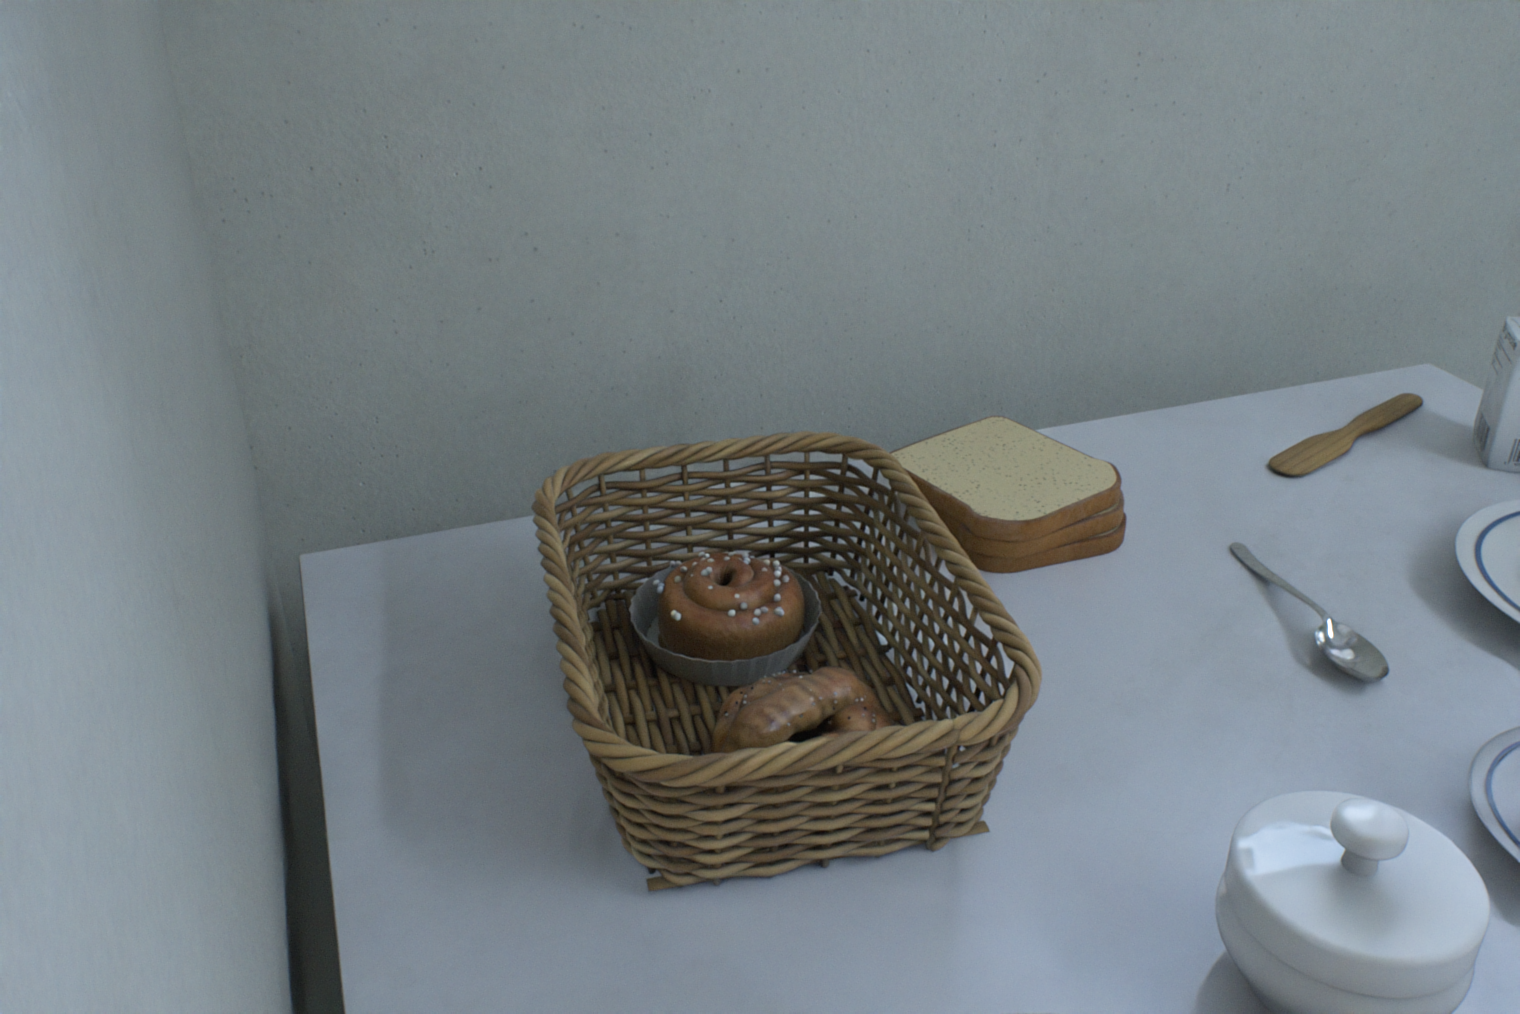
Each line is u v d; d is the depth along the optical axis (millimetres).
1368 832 443
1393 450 859
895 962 497
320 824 885
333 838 557
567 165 809
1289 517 784
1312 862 461
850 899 524
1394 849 441
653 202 837
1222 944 503
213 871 368
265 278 781
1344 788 578
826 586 714
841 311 916
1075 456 778
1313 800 490
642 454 690
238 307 783
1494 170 1051
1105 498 741
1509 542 730
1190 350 1033
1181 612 698
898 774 502
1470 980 448
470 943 507
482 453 877
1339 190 1010
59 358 276
